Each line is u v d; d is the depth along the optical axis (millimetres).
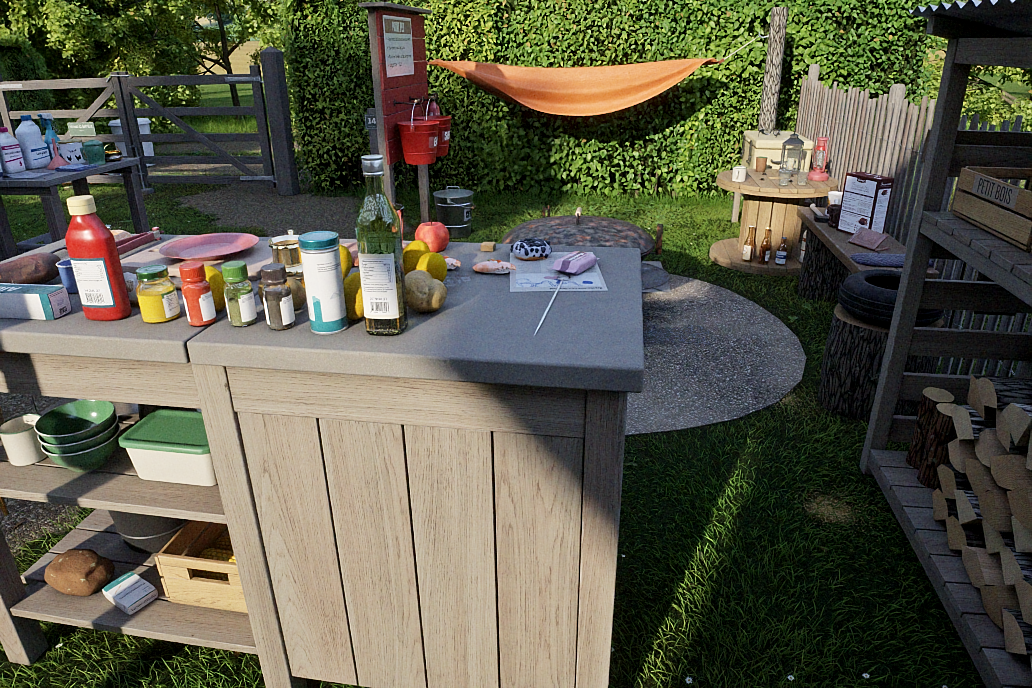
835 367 2488
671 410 2574
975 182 1667
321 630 1306
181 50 11607
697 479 2161
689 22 5599
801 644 1557
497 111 6100
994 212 1581
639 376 949
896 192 3415
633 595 1712
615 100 5221
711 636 1586
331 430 1114
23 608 1445
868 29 5299
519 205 5924
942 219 1747
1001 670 1354
